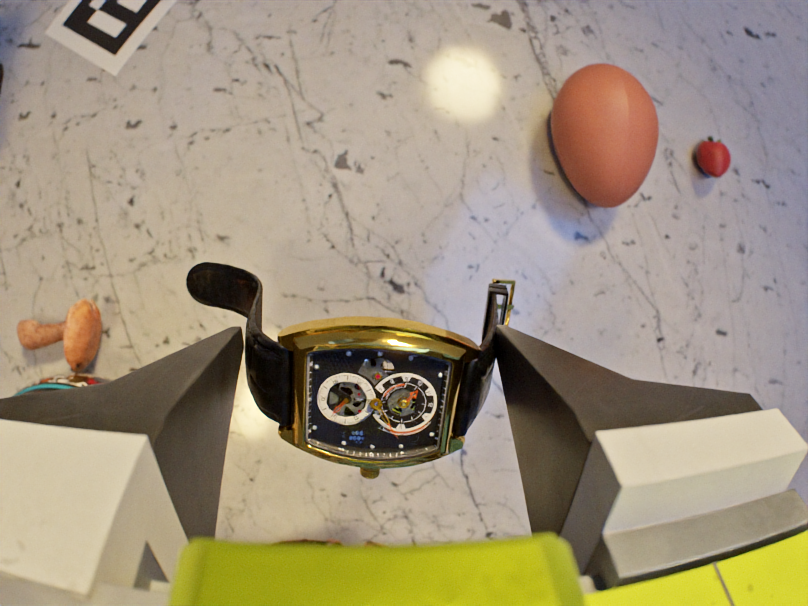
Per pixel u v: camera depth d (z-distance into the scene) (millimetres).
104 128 257
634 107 231
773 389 309
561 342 288
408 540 278
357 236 275
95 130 256
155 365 95
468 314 282
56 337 234
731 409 79
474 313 282
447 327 280
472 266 282
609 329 292
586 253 290
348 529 274
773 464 65
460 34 281
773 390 309
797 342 312
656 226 296
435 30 280
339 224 274
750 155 306
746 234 305
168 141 262
